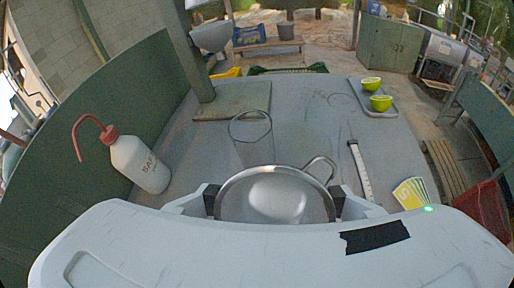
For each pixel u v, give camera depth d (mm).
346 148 299
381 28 1497
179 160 350
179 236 50
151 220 56
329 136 326
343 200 87
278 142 338
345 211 86
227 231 55
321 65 976
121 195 279
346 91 418
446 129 1106
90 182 206
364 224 51
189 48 324
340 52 2590
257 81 487
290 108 403
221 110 417
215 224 59
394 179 233
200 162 337
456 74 1421
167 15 257
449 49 1187
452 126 1091
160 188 289
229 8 2352
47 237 90
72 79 880
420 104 1428
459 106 1254
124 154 212
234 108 413
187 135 401
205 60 2444
